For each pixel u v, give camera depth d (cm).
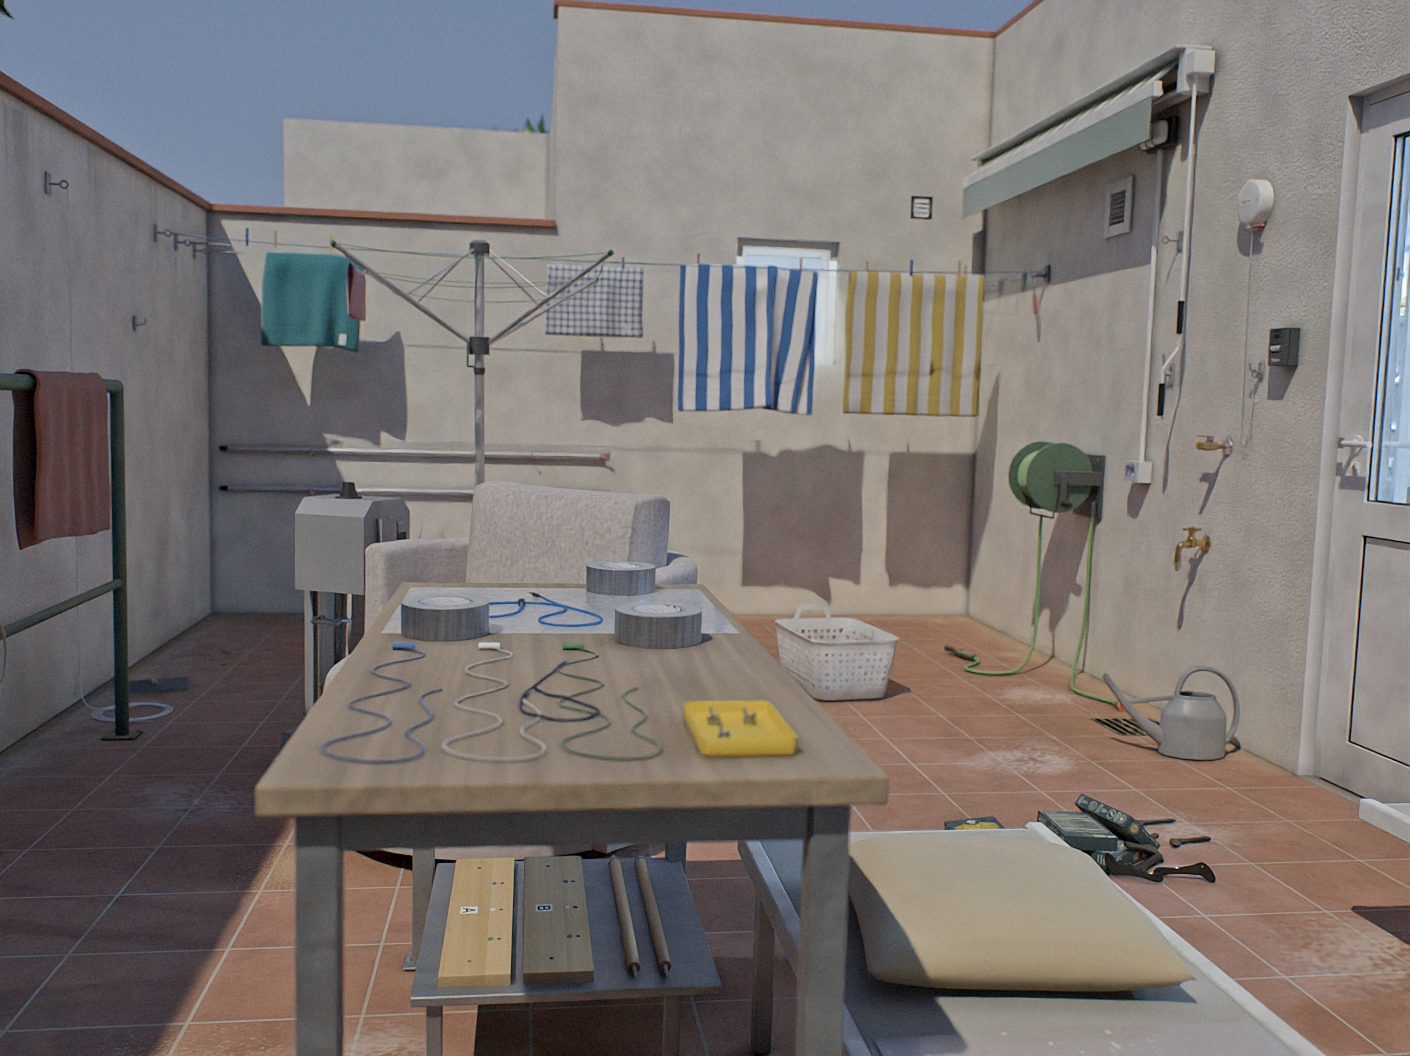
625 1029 219.8
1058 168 528.5
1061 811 323.3
